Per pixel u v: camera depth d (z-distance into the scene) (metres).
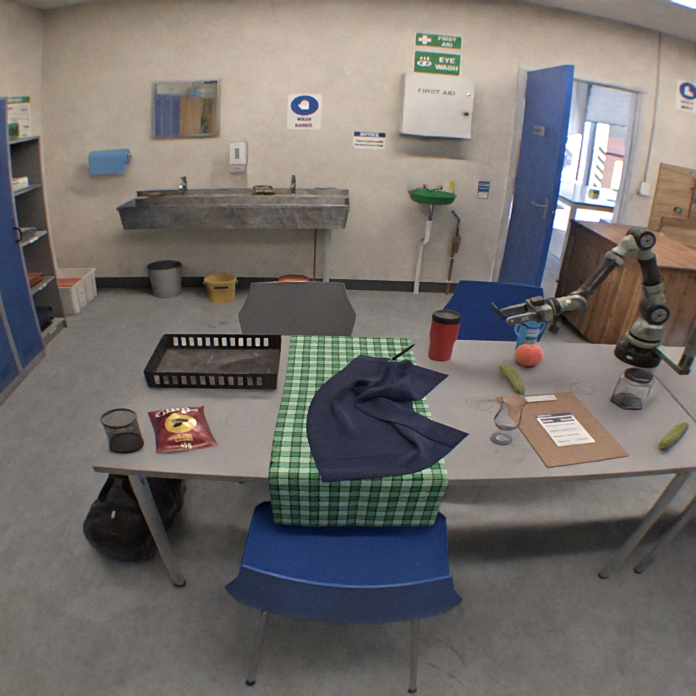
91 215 3.643
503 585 1.592
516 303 2.190
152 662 1.248
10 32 2.360
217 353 1.650
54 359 2.915
